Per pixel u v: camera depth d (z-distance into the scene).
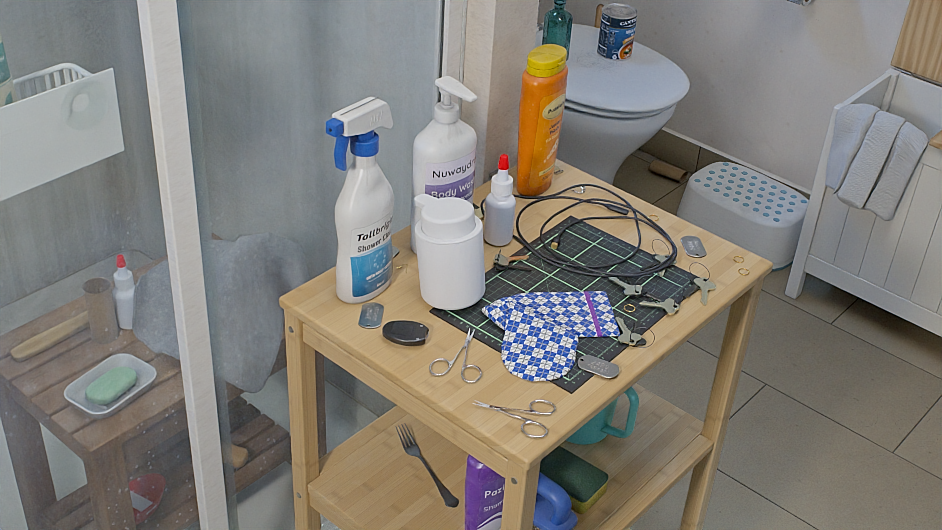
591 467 1.660
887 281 2.678
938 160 2.471
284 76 1.984
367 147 1.358
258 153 2.135
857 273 2.724
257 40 1.993
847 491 2.355
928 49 2.686
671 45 3.204
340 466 1.679
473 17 1.640
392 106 1.825
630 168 3.336
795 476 2.381
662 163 3.308
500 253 1.574
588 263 1.561
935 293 2.608
